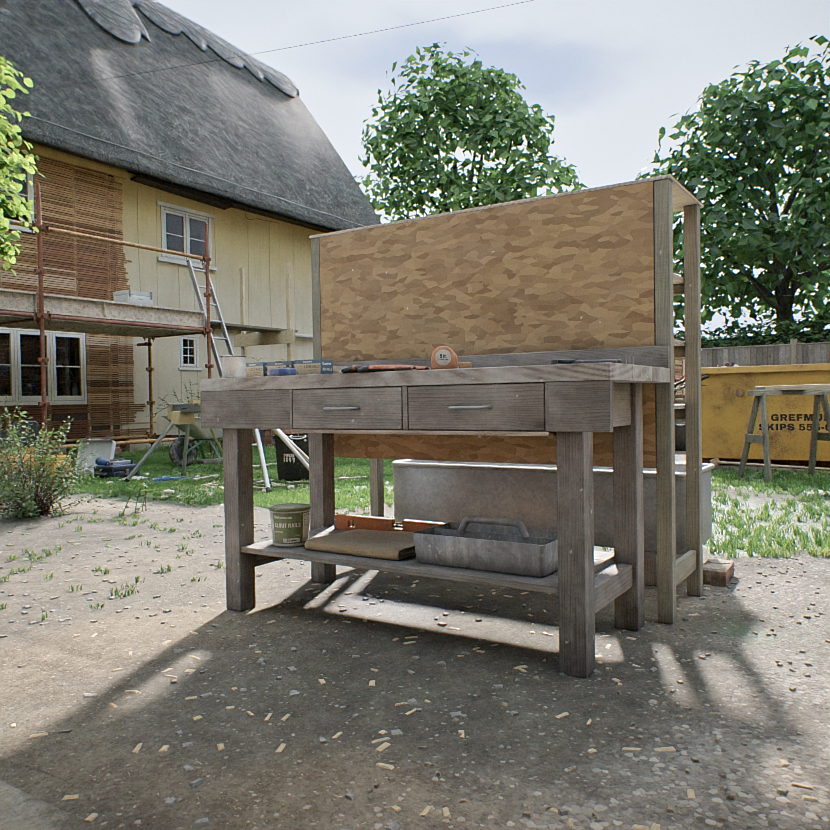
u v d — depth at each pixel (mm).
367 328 3050
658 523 2444
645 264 2443
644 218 2440
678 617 2512
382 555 2394
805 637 2285
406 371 2224
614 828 1293
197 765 1543
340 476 7226
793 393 6403
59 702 1881
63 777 1502
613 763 1522
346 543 2515
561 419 1967
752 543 3614
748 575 3075
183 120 12497
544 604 2696
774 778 1452
